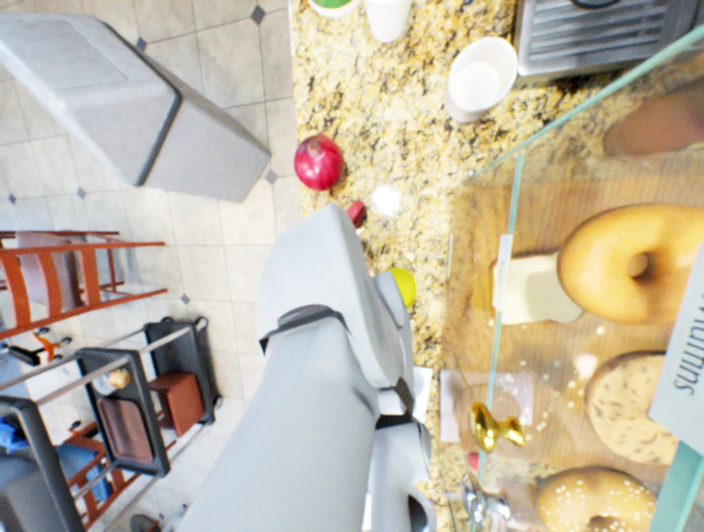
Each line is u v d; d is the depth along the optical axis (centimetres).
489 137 31.0
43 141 163.0
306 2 32.4
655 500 19.9
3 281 179.8
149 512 232.9
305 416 8.5
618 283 16.4
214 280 155.7
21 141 167.4
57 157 163.2
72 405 223.2
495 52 27.1
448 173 32.9
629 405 18.3
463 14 28.9
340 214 14.5
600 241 16.3
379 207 36.0
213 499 6.9
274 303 14.2
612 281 16.5
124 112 63.0
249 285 150.4
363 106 33.5
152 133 72.2
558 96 28.6
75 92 55.1
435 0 29.2
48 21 60.5
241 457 7.6
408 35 30.6
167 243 157.9
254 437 8.1
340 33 32.3
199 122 81.5
